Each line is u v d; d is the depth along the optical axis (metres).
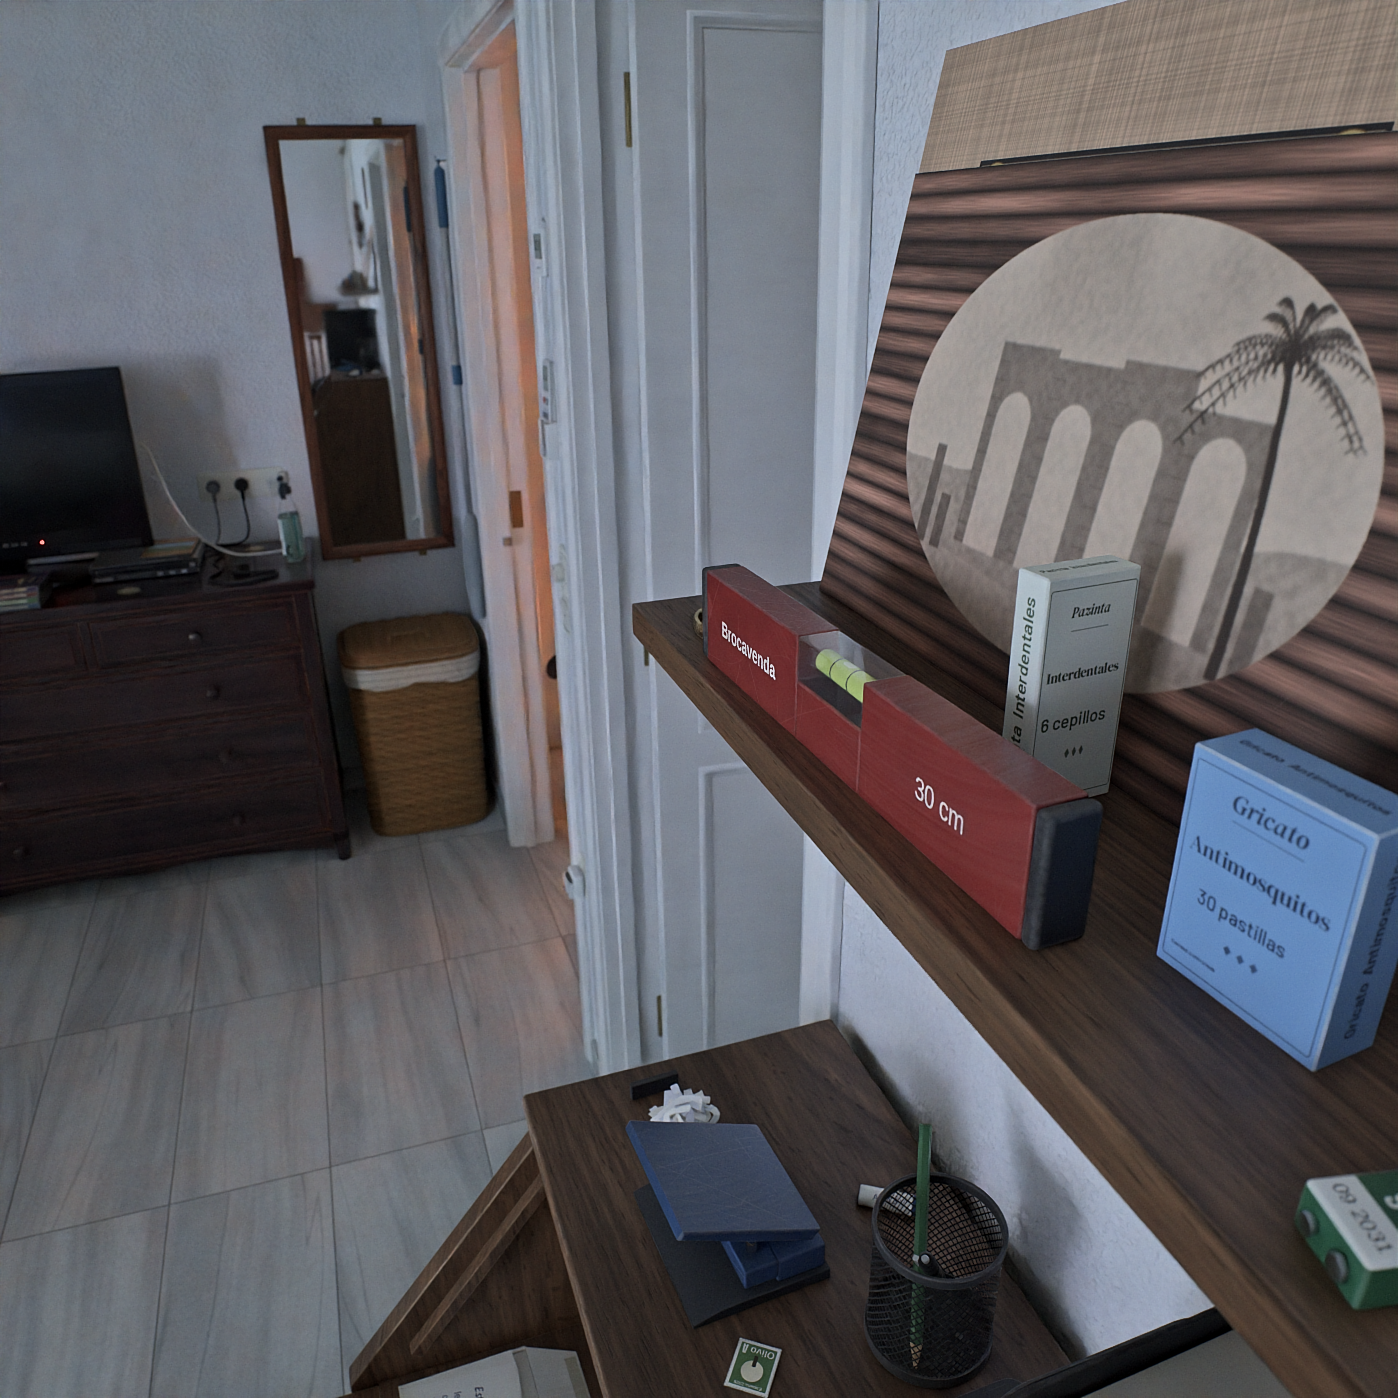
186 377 2.970
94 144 2.699
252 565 2.936
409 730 3.157
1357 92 0.369
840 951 0.966
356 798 3.499
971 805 0.375
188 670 2.801
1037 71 0.539
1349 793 0.291
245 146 2.814
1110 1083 0.299
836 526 0.704
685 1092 0.851
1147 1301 0.605
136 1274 1.860
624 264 1.625
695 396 1.680
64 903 2.947
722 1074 0.904
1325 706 0.368
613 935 2.065
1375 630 0.353
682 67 1.503
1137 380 0.462
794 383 1.721
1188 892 0.334
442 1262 0.893
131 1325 1.767
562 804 3.446
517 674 2.996
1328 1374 0.223
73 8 2.578
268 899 2.963
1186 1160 0.273
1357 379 0.364
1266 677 0.392
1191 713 0.424
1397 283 0.351
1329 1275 0.235
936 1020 0.810
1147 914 0.374
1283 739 0.383
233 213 2.863
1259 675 0.395
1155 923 0.369
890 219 0.710
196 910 2.915
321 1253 1.907
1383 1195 0.242
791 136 1.579
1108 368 0.479
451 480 3.317
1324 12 0.383
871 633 0.641
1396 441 0.349
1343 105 0.374
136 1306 1.801
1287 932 0.301
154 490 3.047
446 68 2.418
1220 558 0.415
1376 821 0.277
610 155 1.561
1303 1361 0.230
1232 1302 0.250
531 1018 2.500
